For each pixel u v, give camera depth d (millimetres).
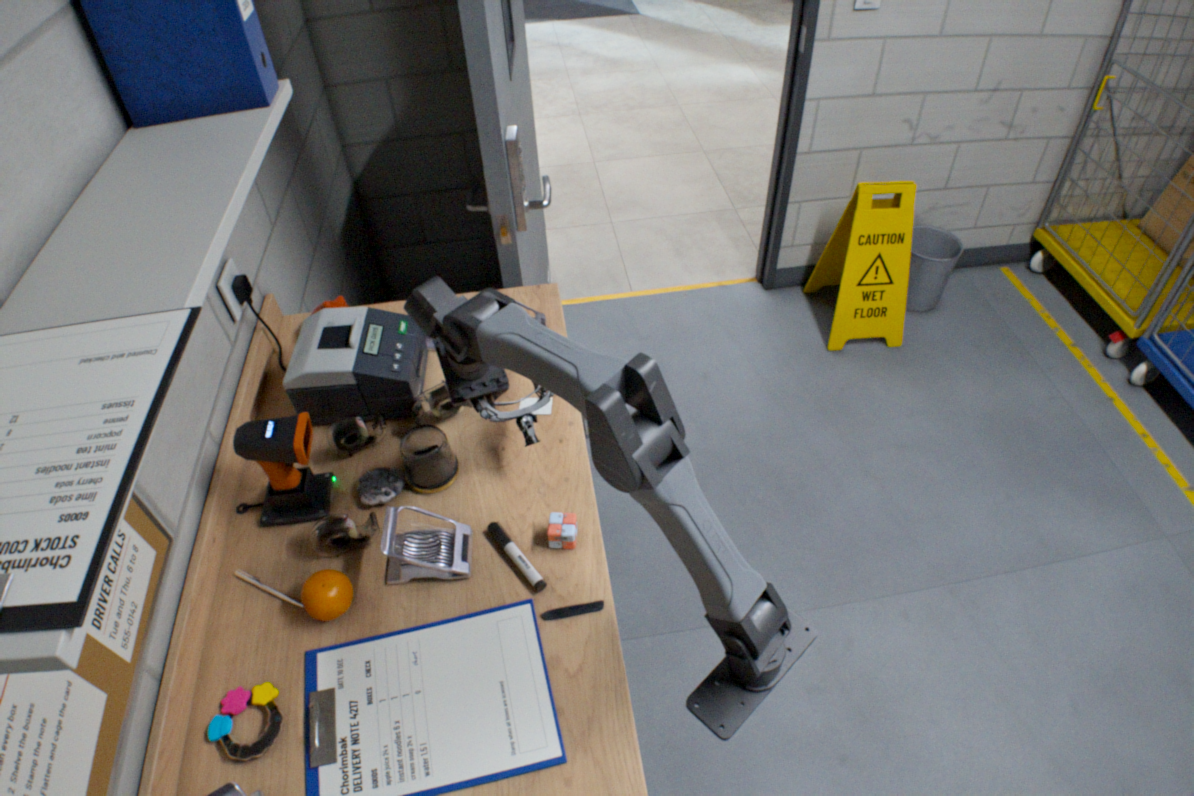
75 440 511
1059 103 2432
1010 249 2916
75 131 803
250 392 1234
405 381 1162
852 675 1775
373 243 2469
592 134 3913
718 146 3766
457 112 2178
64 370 568
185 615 912
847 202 2636
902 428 2346
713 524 776
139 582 814
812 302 2822
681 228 3225
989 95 2379
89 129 835
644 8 5444
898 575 1968
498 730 855
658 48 4810
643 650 1847
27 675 596
